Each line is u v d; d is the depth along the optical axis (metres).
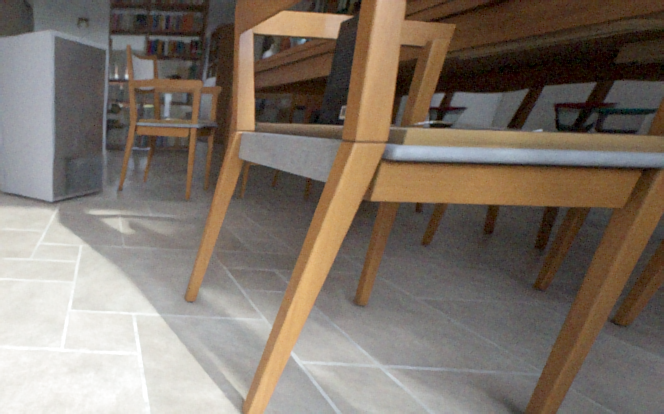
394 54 0.414
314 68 1.353
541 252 1.456
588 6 0.586
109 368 0.708
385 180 0.468
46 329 0.831
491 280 1.172
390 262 1.301
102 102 2.148
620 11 0.549
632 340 0.856
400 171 0.464
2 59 1.972
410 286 1.111
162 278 1.116
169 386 0.665
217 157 4.866
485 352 0.794
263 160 0.710
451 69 1.575
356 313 0.942
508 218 1.996
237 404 0.628
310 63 1.381
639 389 0.693
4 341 0.783
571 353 0.542
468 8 0.768
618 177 0.464
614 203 0.475
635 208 0.476
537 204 0.477
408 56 0.932
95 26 9.126
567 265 1.323
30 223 1.644
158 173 3.275
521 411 0.630
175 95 12.525
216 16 7.942
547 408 0.573
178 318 0.894
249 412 0.588
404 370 0.728
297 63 1.475
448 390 0.676
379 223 0.901
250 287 1.073
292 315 0.528
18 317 0.877
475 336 0.853
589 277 0.520
